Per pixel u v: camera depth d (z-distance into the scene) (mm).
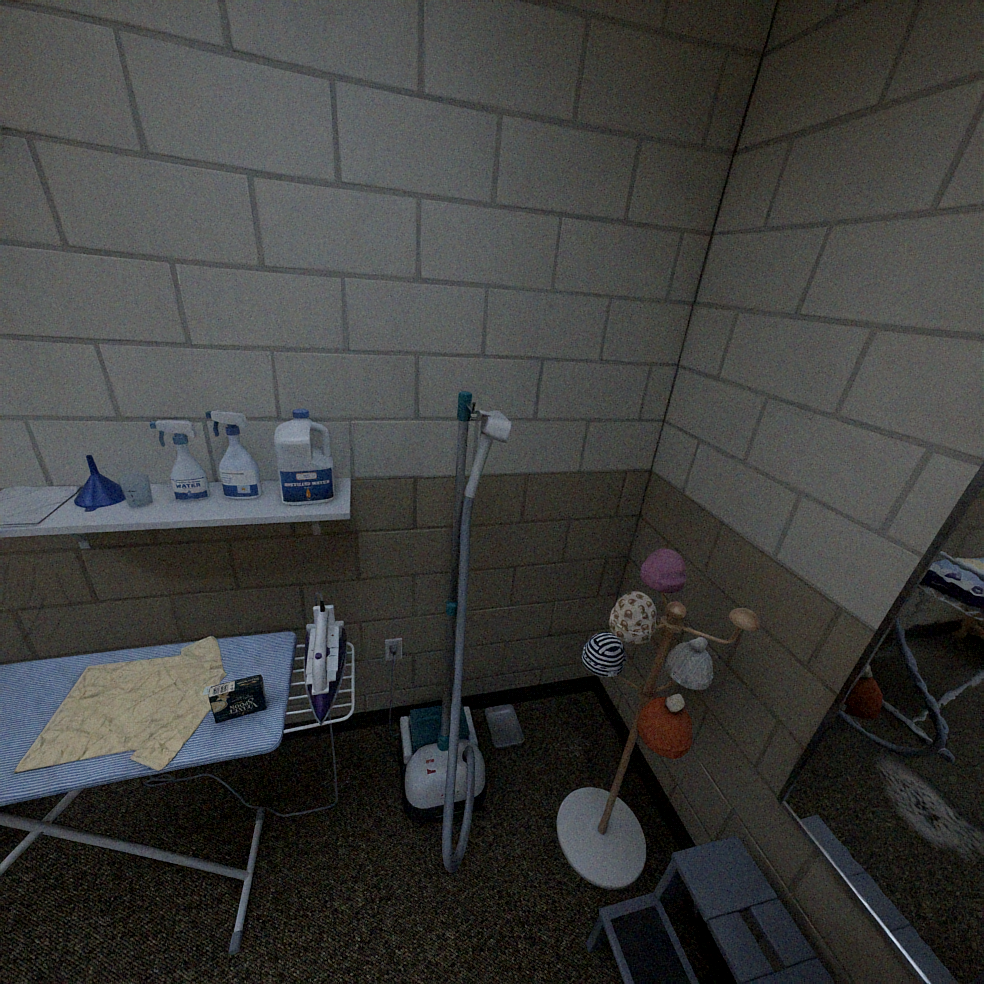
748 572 1342
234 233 1129
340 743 1949
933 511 906
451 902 1497
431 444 1508
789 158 1174
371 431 1438
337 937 1405
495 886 1544
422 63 1078
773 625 1265
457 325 1360
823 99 1092
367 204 1170
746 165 1299
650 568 1340
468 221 1244
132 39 955
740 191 1320
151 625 1548
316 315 1254
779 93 1199
